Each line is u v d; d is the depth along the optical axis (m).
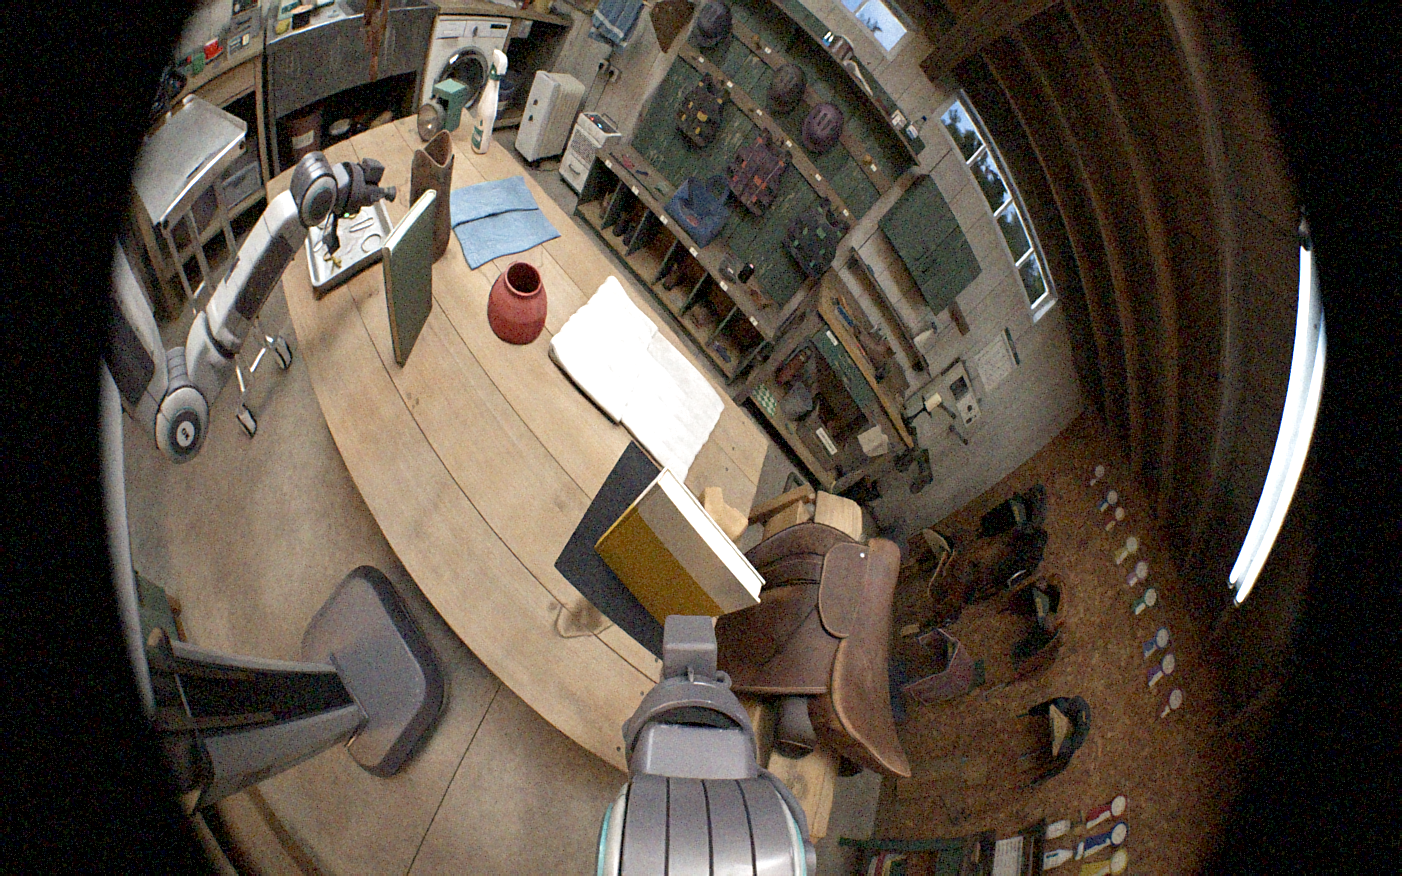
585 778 0.813
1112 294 0.812
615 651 0.451
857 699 0.460
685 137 1.901
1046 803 0.503
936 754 1.365
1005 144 1.123
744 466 0.825
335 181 0.157
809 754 0.474
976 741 1.179
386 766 0.310
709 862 0.057
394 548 0.288
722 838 0.063
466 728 0.648
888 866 0.870
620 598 0.494
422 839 0.326
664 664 0.163
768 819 0.070
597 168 1.873
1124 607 0.646
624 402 0.646
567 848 0.624
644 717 0.125
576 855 0.625
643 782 0.082
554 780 0.745
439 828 0.392
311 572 0.429
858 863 1.116
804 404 2.324
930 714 1.613
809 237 1.861
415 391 0.387
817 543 0.713
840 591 0.625
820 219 1.783
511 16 1.130
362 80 0.540
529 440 0.506
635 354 0.720
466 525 0.381
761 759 0.517
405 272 0.304
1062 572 1.233
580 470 0.548
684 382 0.797
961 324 1.794
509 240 0.629
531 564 0.427
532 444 0.507
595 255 0.803
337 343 0.288
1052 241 1.207
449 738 0.590
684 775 0.101
